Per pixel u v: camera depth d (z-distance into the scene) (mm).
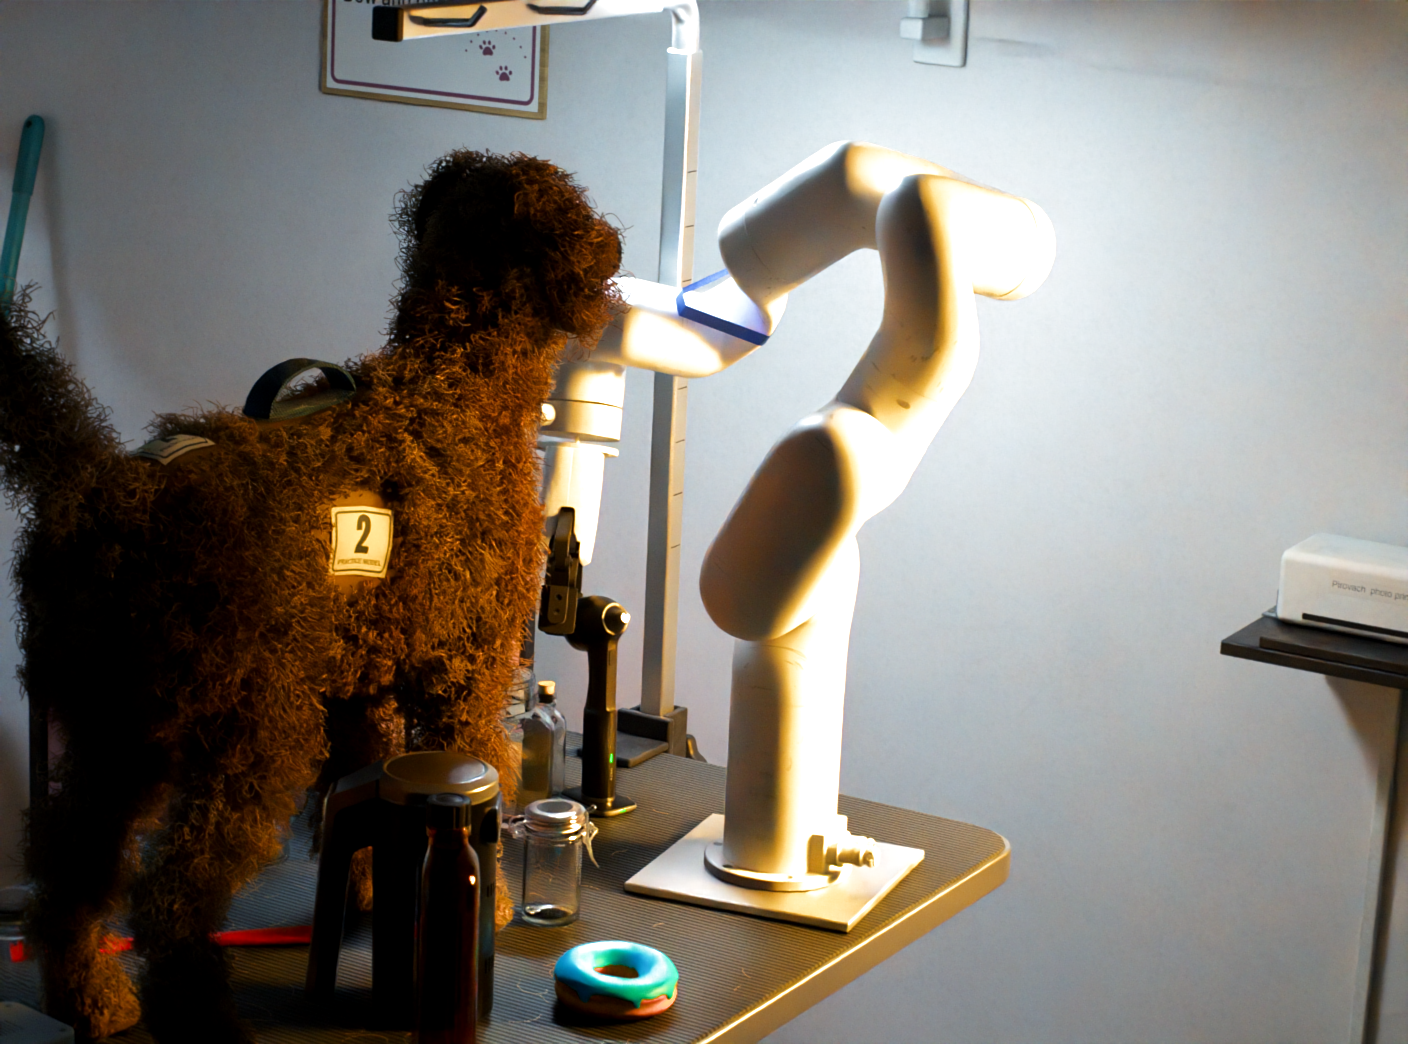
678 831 2867
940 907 2753
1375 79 3176
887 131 3468
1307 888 3366
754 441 3622
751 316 2857
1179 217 3311
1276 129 3240
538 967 2544
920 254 2555
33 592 2223
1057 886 3520
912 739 3583
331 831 2402
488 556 2466
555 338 2579
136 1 3971
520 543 2513
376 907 2414
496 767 2546
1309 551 3197
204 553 2206
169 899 2236
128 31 3986
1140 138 3318
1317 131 3217
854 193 2664
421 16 2590
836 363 3550
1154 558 3393
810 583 2585
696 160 2994
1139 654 3421
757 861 2719
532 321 2536
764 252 2724
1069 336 3399
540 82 3675
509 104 3701
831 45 3485
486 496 2459
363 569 2382
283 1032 2396
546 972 2535
